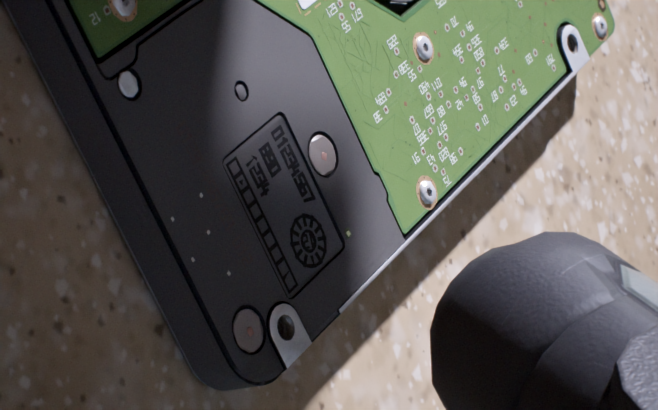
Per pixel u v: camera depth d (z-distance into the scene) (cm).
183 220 20.2
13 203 19.3
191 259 20.2
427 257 24.5
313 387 22.4
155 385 20.4
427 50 24.0
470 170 24.5
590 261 14.7
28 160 19.6
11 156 19.4
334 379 22.7
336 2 22.8
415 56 23.9
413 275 24.2
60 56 19.5
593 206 27.8
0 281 19.0
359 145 22.7
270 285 21.1
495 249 15.2
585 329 14.0
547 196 26.9
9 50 19.6
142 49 20.1
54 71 19.7
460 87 24.5
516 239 26.1
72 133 20.0
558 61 26.4
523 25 25.9
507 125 25.2
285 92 21.8
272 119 21.6
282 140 21.6
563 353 13.9
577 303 14.2
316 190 22.0
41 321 19.4
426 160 23.7
